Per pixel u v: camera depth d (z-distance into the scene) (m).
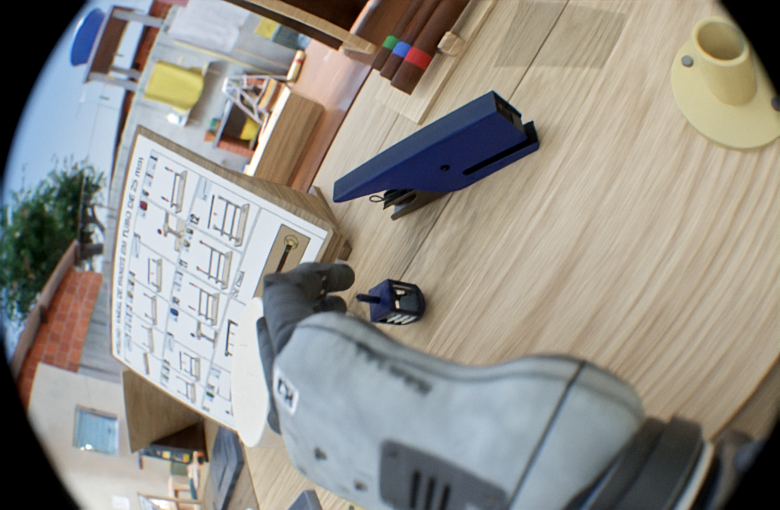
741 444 0.059
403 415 0.094
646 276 0.142
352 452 0.104
